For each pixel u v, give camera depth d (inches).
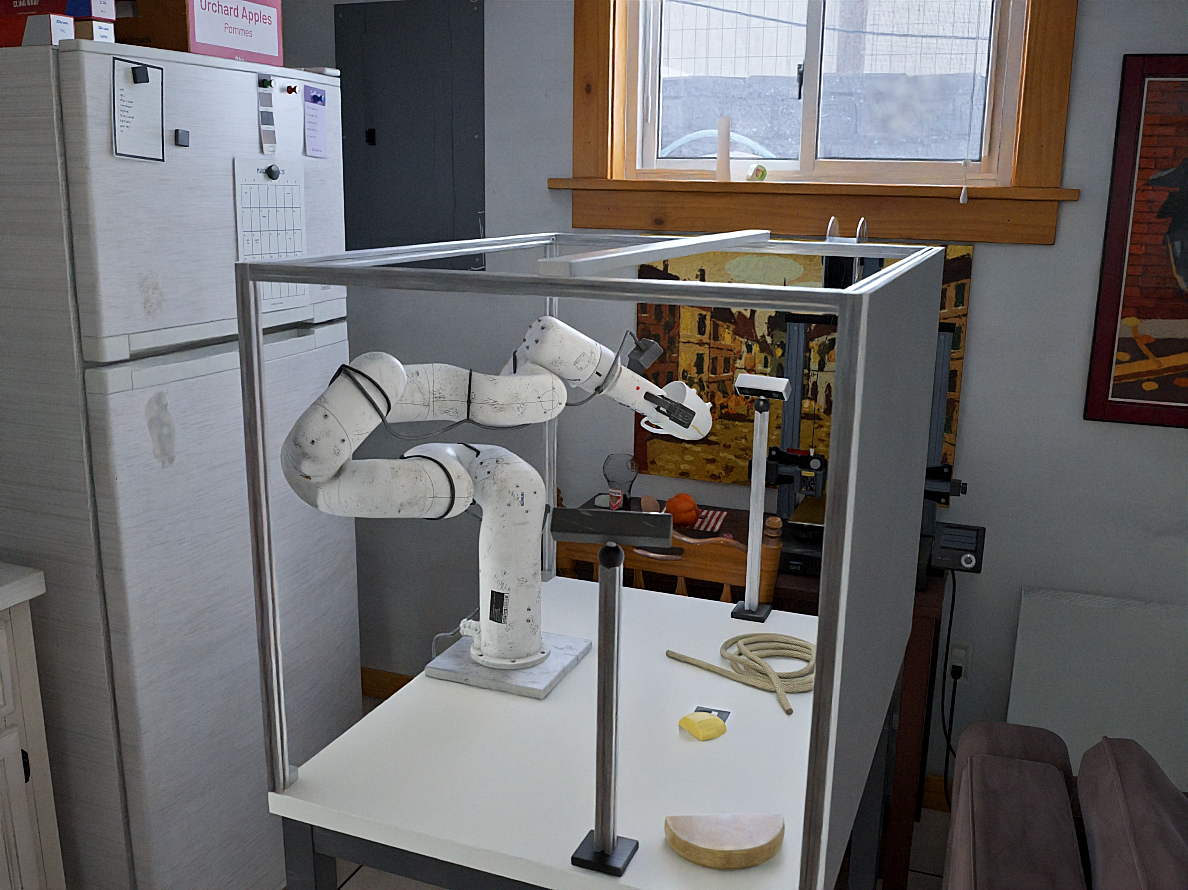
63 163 66.15
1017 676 99.61
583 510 44.61
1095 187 91.85
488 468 64.58
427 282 43.86
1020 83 92.17
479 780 54.42
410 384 62.55
